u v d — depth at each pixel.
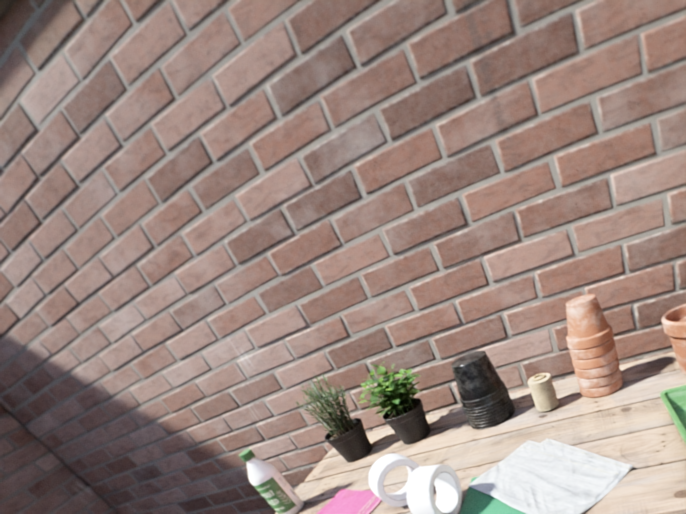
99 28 0.686
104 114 0.792
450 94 0.729
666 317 0.847
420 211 0.879
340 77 0.727
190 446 1.457
